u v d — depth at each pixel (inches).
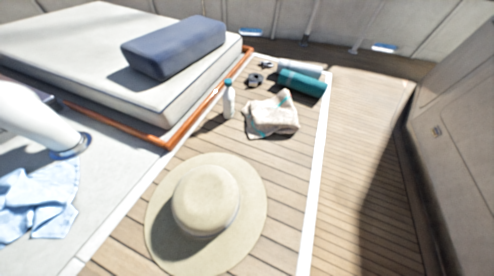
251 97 29.94
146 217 16.62
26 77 29.23
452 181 38.70
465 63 50.74
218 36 28.94
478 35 56.37
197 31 25.93
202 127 24.73
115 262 14.44
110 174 19.31
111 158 20.58
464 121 40.64
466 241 32.63
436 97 52.57
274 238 16.37
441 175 41.52
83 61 25.39
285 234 16.66
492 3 75.00
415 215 41.42
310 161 22.26
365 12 89.75
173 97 22.00
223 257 14.89
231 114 25.37
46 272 13.75
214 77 30.30
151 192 18.34
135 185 18.90
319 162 22.48
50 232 15.35
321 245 36.07
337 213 40.51
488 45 46.07
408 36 93.64
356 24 94.76
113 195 17.88
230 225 16.05
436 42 91.40
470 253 31.48
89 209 16.88
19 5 74.85
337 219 39.64
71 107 24.53
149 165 20.34
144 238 15.66
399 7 85.42
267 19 96.64
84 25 33.49
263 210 17.74
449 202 37.78
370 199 43.28
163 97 21.45
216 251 15.03
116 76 23.58
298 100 30.31
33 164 19.44
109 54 27.17
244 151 22.56
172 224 16.01
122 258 14.64
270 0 89.23
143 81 23.27
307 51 96.37
